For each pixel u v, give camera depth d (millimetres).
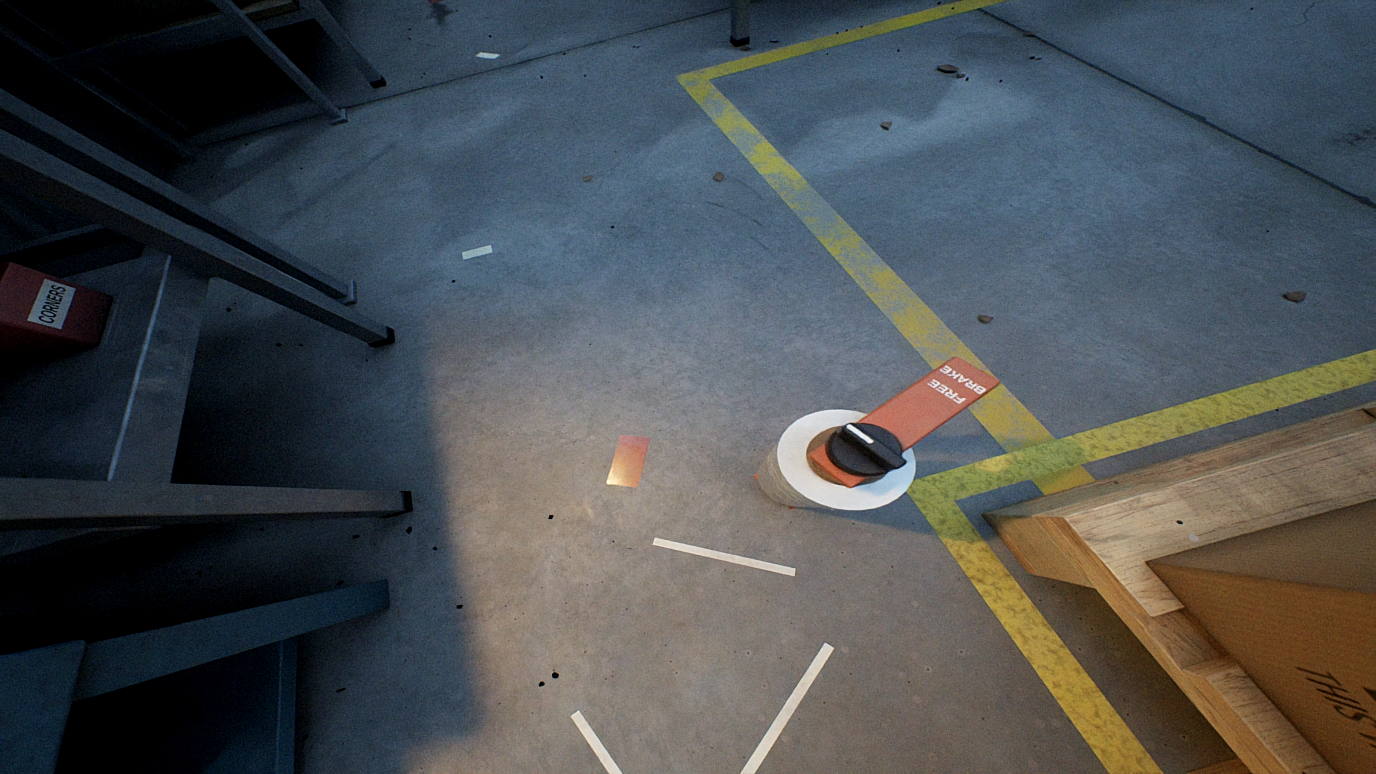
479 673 516
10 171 376
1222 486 399
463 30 1394
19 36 902
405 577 581
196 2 1053
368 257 907
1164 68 901
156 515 347
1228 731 340
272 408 745
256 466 692
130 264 513
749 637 502
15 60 951
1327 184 713
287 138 1190
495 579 566
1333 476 392
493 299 808
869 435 249
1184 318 629
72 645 295
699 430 633
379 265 891
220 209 1060
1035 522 444
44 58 930
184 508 366
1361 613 251
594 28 1293
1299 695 304
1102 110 862
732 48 1144
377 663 534
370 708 512
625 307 761
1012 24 1045
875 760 438
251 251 686
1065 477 544
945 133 883
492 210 935
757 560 539
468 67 1267
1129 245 701
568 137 1034
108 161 520
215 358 818
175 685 487
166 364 453
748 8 1062
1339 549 303
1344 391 555
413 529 611
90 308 459
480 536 595
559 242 861
